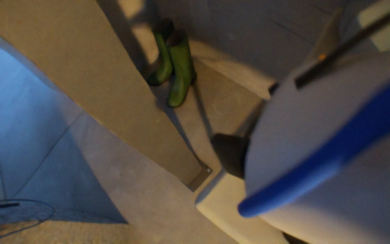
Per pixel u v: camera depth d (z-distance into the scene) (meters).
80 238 0.544
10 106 1.688
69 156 1.186
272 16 0.621
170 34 1.065
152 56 1.380
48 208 0.624
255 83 1.060
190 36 1.153
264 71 0.922
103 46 0.248
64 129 1.304
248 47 0.870
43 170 1.177
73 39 0.204
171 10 1.049
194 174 0.935
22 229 0.340
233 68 1.106
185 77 1.162
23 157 1.281
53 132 1.319
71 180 1.099
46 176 1.148
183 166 0.758
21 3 0.136
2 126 1.553
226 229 0.222
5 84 1.973
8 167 1.267
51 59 0.193
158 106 0.428
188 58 1.071
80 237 0.546
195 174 0.948
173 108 1.181
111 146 1.159
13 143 1.390
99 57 0.253
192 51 1.290
